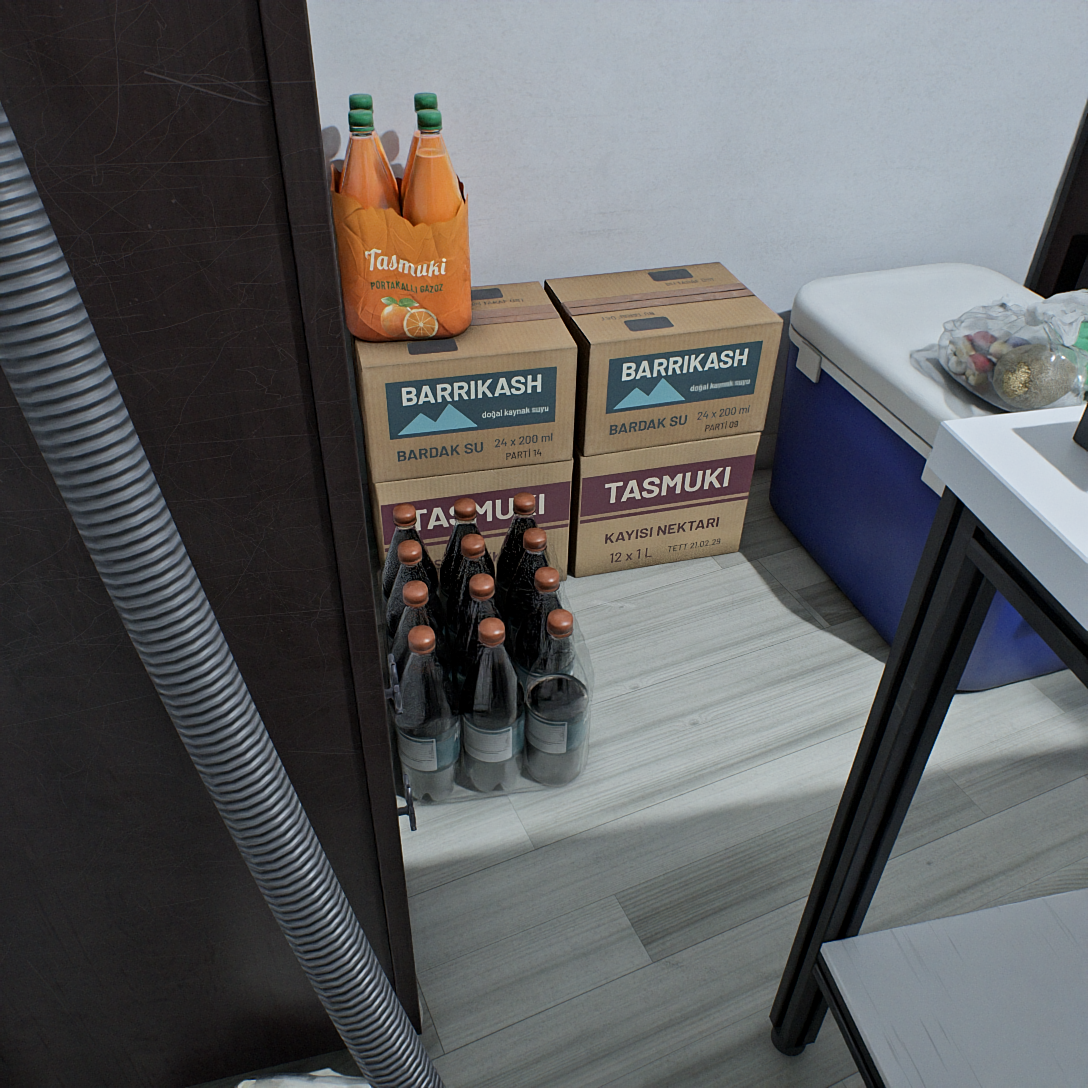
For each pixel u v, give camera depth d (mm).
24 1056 851
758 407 1554
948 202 1692
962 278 1649
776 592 1652
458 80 1382
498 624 1178
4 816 674
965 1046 839
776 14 1433
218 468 552
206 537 577
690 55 1438
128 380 508
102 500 396
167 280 482
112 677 623
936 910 1195
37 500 537
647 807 1305
